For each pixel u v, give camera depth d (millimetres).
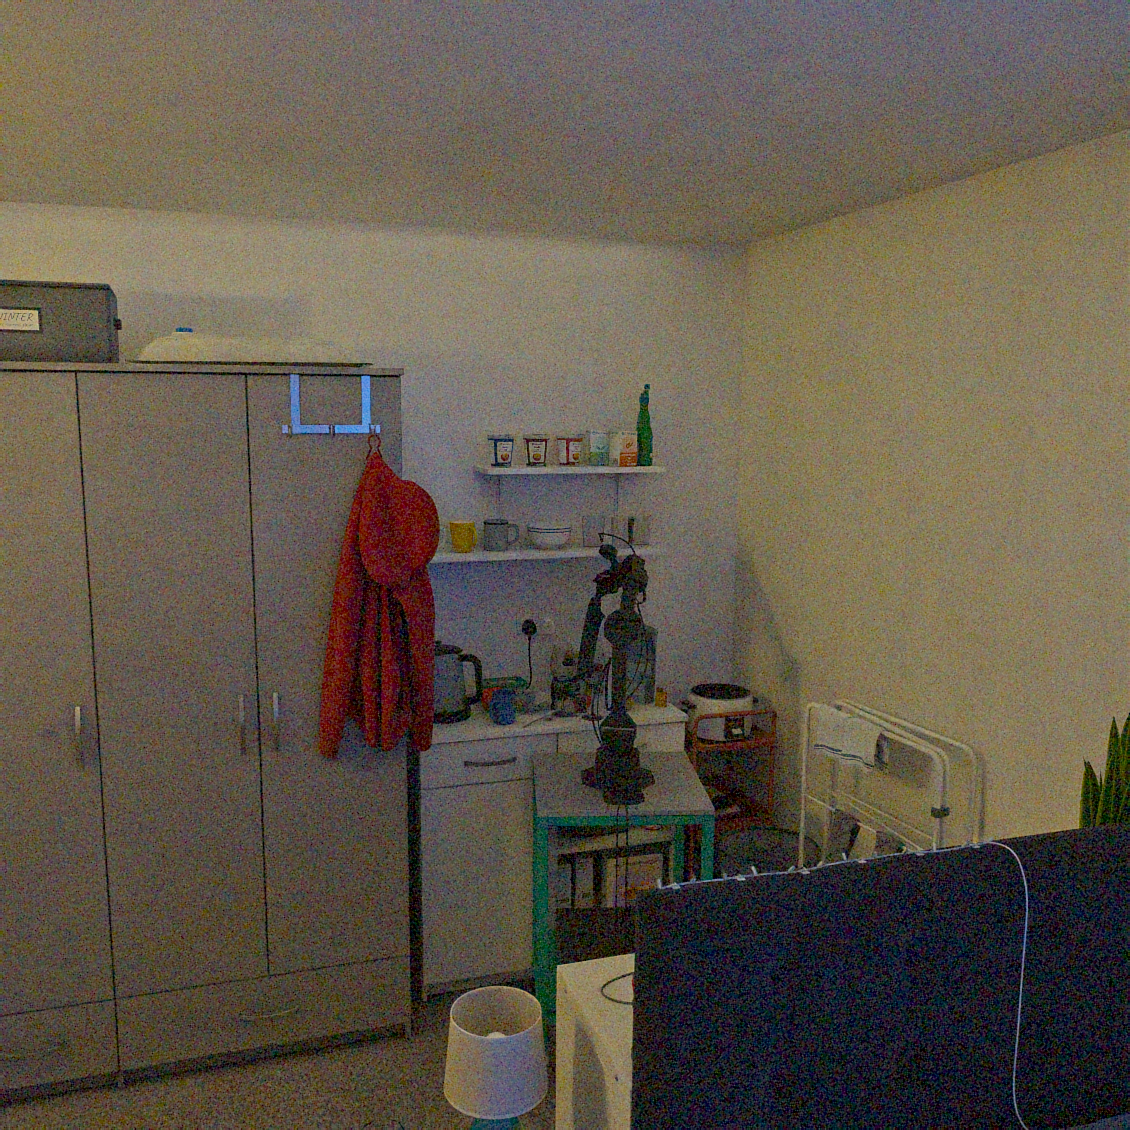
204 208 3020
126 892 2741
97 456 2565
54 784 2648
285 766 2818
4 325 2537
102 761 2675
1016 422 2421
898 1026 1673
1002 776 2511
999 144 2223
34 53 1686
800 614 3375
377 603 2728
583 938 3016
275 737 2771
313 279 3213
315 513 2743
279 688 2782
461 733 3152
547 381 3482
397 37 1600
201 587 2684
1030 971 1743
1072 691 2291
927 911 1657
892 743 2928
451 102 1943
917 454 2772
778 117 2028
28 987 2703
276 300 3190
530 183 2648
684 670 3795
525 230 3360
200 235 3100
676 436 3650
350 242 3230
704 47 1635
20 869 2654
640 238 3505
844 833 2825
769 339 3495
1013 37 1582
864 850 3080
